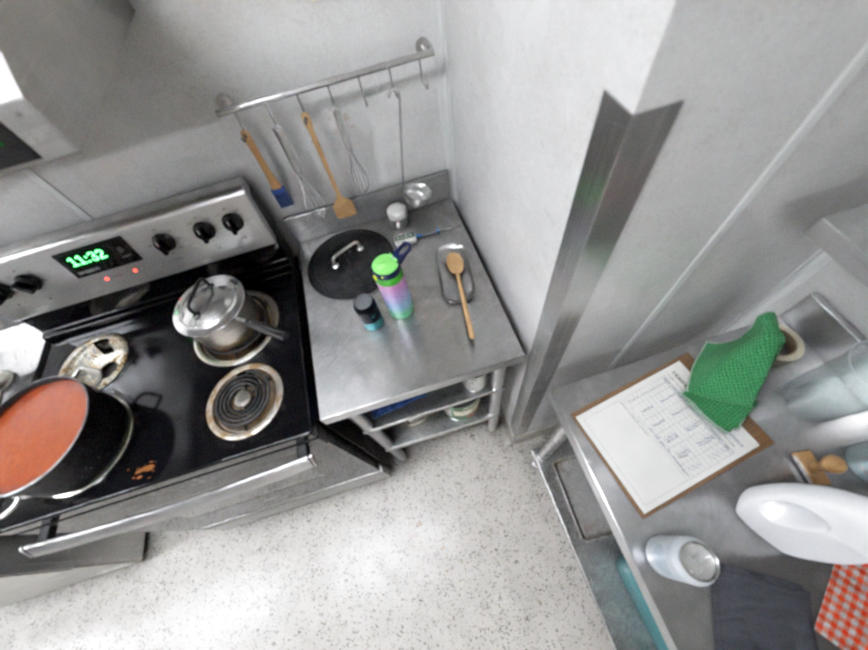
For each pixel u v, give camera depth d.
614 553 1.189
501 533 1.461
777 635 0.573
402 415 1.138
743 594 0.602
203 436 0.860
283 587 1.463
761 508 0.596
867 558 0.484
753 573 0.615
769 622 0.582
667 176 0.408
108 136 0.778
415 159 1.029
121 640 1.442
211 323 0.872
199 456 0.837
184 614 1.459
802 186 0.505
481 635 1.313
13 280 0.896
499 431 1.660
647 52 0.290
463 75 0.742
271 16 0.690
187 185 0.912
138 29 0.655
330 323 0.976
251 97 0.792
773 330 0.672
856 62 0.345
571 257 0.521
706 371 0.756
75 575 1.395
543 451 1.265
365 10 0.722
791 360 0.760
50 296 0.957
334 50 0.763
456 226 1.082
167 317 1.059
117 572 1.567
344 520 1.557
